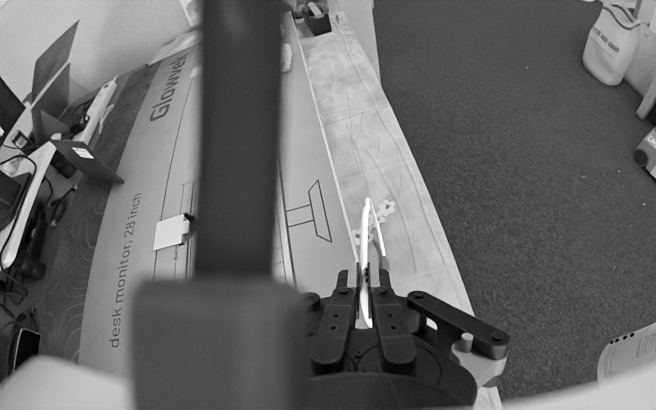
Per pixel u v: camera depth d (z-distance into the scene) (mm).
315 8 816
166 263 320
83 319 294
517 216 1175
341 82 675
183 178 396
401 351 99
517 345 899
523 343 897
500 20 2123
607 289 906
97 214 396
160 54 1051
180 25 1144
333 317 127
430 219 437
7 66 957
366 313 203
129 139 493
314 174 352
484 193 1271
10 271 549
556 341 866
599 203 1110
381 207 467
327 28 829
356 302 167
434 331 147
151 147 458
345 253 289
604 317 854
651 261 896
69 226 397
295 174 358
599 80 1540
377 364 102
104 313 295
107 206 401
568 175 1226
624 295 869
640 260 916
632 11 2090
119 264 332
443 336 128
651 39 1148
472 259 1119
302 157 372
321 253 294
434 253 406
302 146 383
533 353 868
